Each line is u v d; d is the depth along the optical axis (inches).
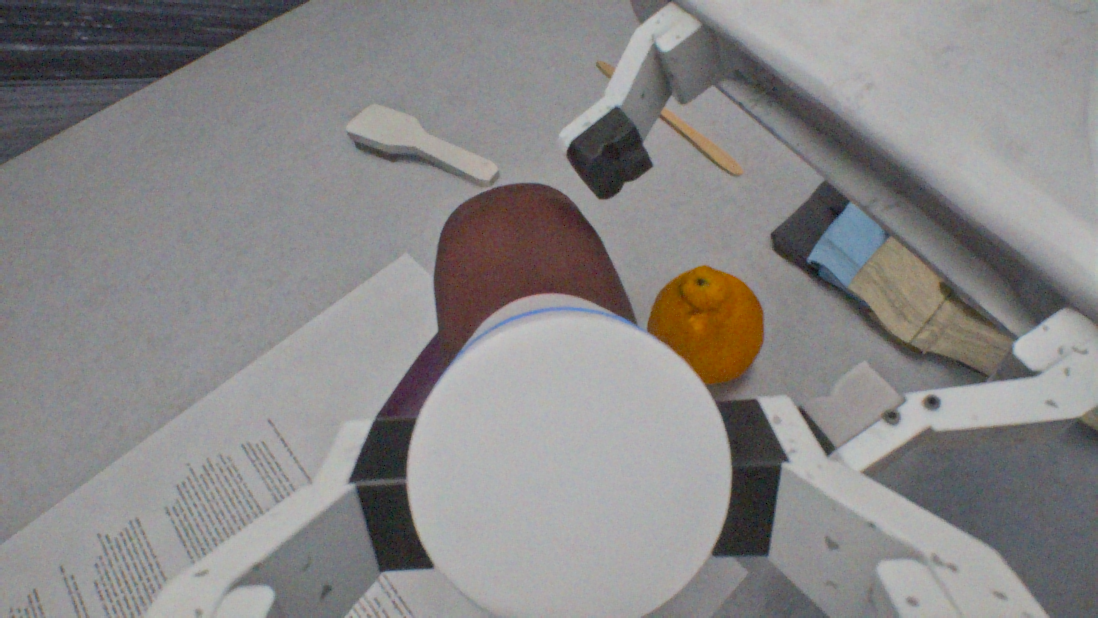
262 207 20.55
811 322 15.73
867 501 2.81
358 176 20.92
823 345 15.31
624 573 2.89
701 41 6.02
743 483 3.20
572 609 2.89
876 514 2.73
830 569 3.00
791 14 5.10
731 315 13.16
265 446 15.35
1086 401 3.49
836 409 4.10
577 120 6.14
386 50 25.32
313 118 23.14
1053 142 3.84
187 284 18.88
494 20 25.75
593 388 2.85
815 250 16.09
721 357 13.36
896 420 3.87
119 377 17.10
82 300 18.99
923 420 3.85
